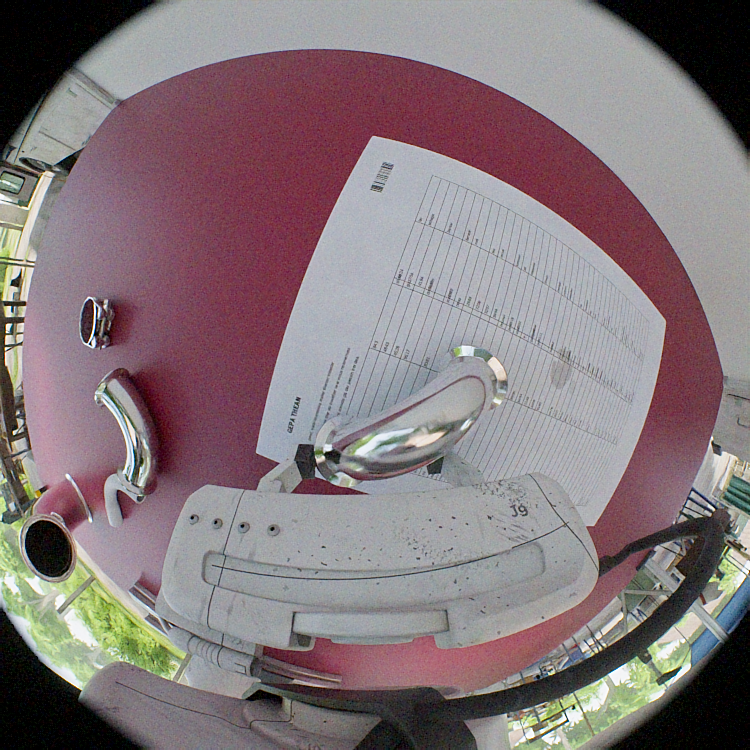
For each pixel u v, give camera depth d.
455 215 0.158
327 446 0.147
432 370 0.175
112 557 0.234
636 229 0.149
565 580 0.051
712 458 1.079
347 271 0.165
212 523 0.084
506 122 0.138
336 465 0.140
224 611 0.051
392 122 0.143
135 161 0.133
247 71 0.116
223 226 0.158
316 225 0.160
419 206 0.157
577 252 0.159
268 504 0.099
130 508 0.202
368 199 0.156
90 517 0.212
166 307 0.167
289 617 0.054
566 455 0.186
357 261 0.164
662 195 0.099
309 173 0.152
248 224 0.158
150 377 0.176
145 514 0.202
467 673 0.279
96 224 0.145
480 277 0.165
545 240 0.159
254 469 0.187
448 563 0.074
